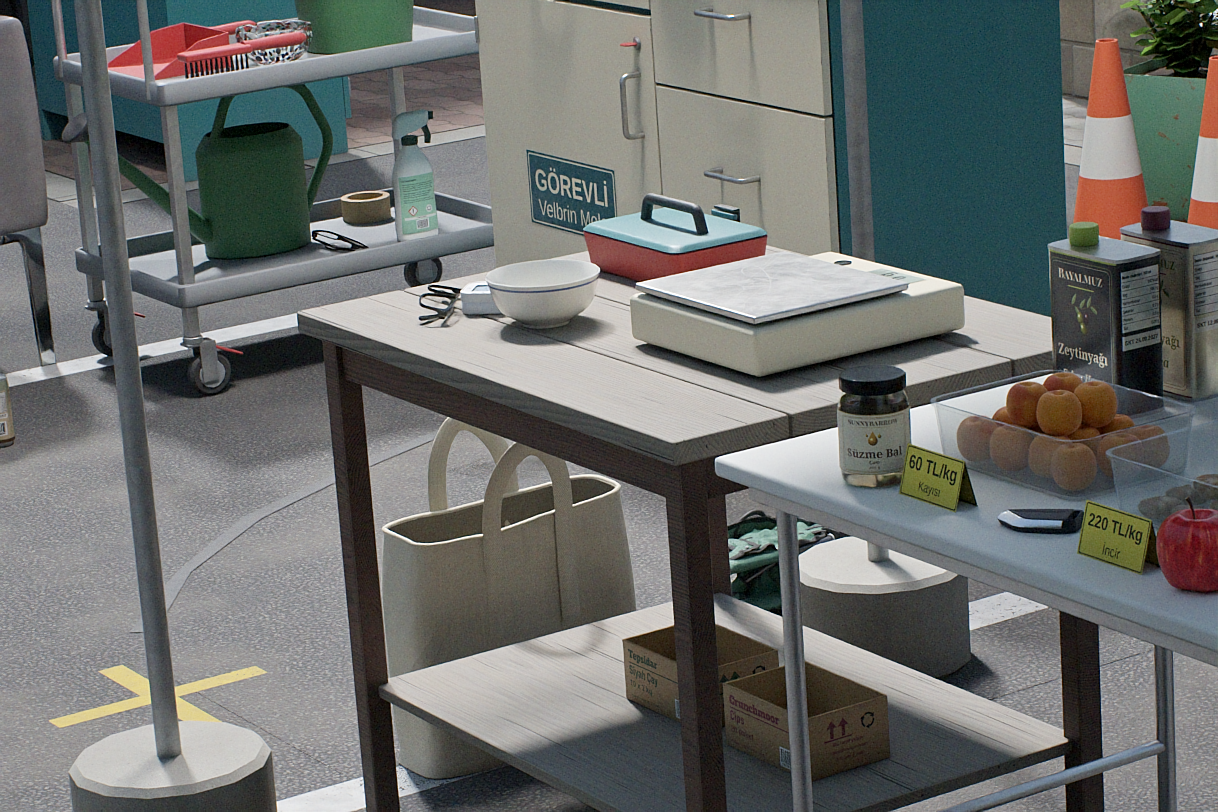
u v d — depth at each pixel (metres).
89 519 6.101
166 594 5.656
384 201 7.387
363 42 7.041
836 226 5.766
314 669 5.255
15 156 7.036
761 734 4.155
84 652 5.407
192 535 5.967
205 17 8.907
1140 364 3.671
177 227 6.753
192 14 8.886
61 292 7.837
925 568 5.018
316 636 5.406
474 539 4.718
